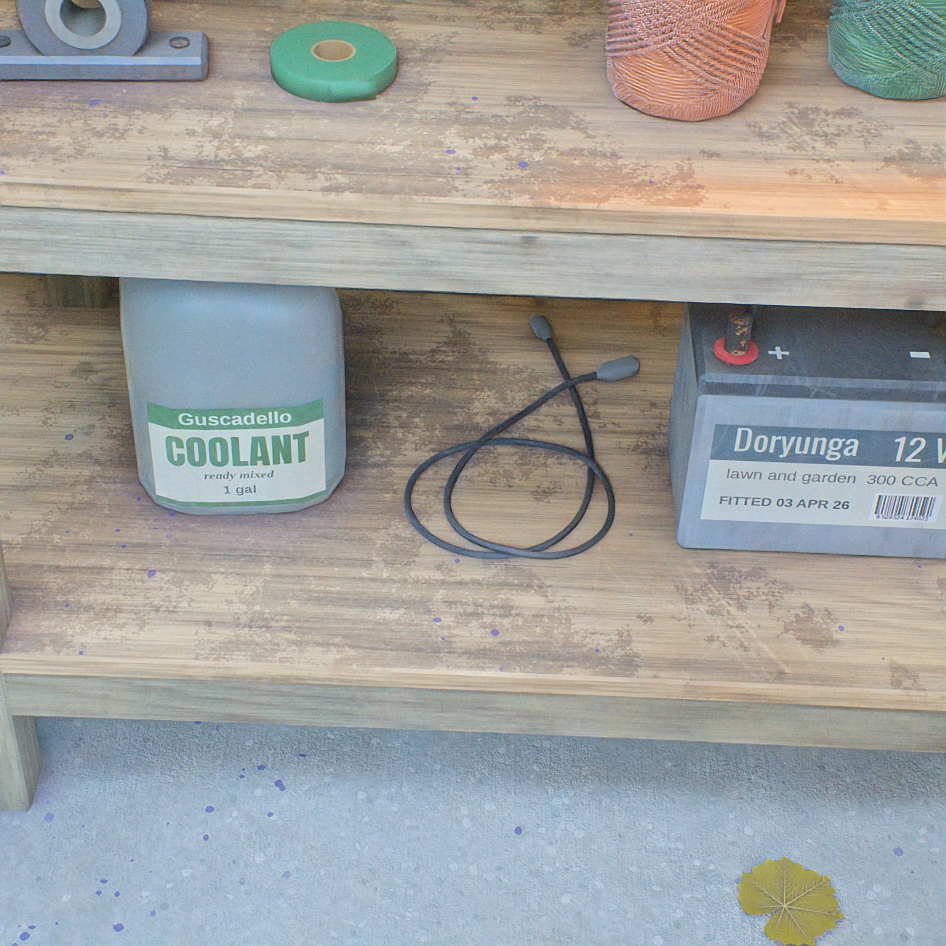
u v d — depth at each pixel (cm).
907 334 119.8
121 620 119.2
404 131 98.1
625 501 130.0
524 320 146.4
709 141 98.3
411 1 109.6
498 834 126.6
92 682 118.1
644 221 93.7
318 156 95.8
